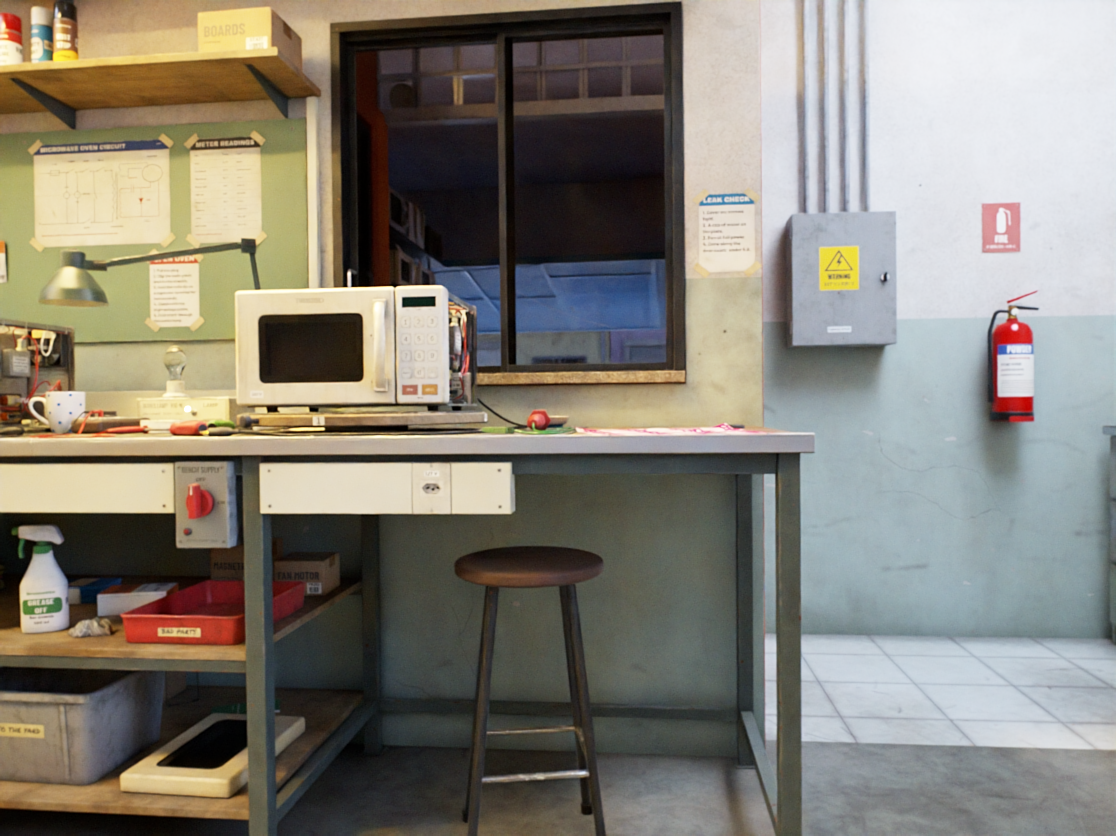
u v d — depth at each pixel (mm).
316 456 1574
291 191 2297
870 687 2737
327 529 2319
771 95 3359
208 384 2349
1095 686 2717
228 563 2078
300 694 2250
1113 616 3147
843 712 2518
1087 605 3264
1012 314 3158
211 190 2321
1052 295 3258
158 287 2342
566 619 1846
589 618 2246
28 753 1719
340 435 1559
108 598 1886
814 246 3212
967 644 3209
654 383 2218
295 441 1541
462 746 2289
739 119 2182
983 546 3301
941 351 3306
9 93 2241
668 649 2225
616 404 2228
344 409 2308
